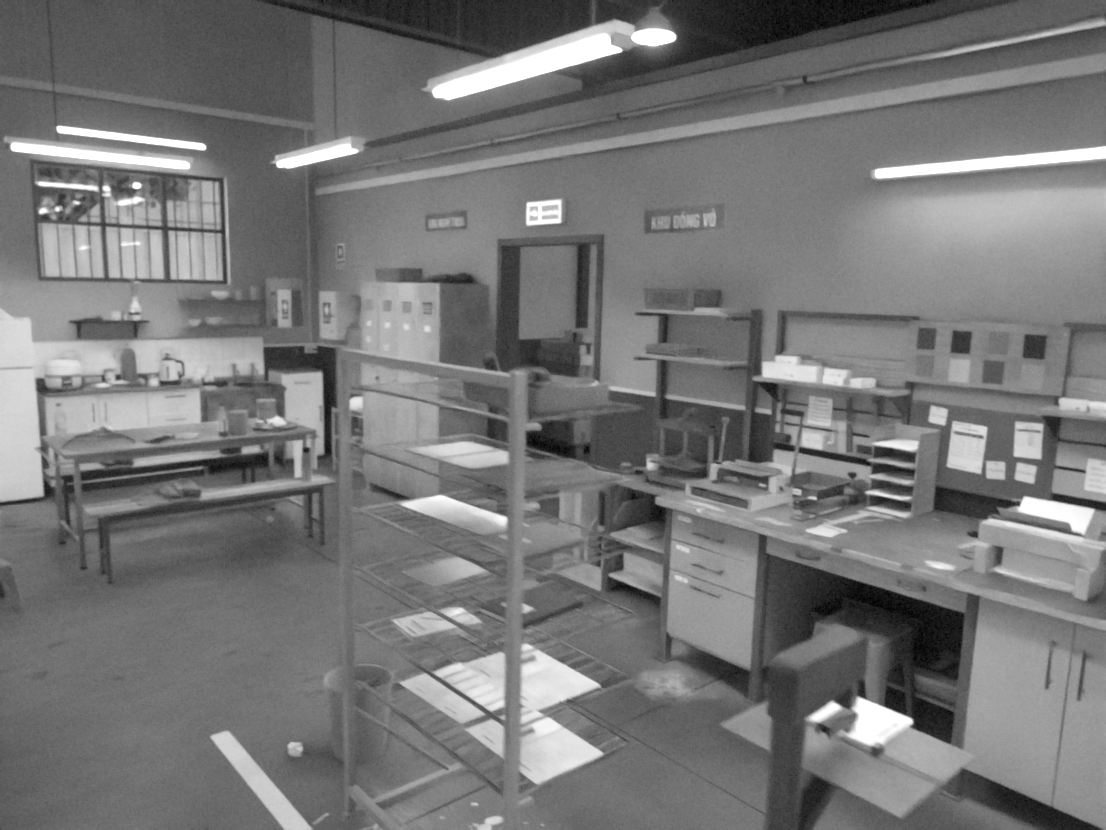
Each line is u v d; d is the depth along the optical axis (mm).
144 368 7572
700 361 4461
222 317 7971
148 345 7568
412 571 2609
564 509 5169
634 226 5113
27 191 6812
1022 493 3508
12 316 6861
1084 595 2688
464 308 6184
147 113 7312
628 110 5069
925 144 3722
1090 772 2638
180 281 7756
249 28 7776
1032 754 2767
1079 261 3301
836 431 4135
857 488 3835
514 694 1994
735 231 4545
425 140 6800
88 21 6930
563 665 2421
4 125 6652
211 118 7664
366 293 6856
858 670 1570
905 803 1433
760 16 12756
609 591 4925
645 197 5024
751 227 4464
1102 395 3246
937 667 3557
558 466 2357
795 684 1432
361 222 7739
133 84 7210
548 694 2246
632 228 5128
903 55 3763
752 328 4437
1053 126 3330
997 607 2813
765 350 4463
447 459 2420
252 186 7989
